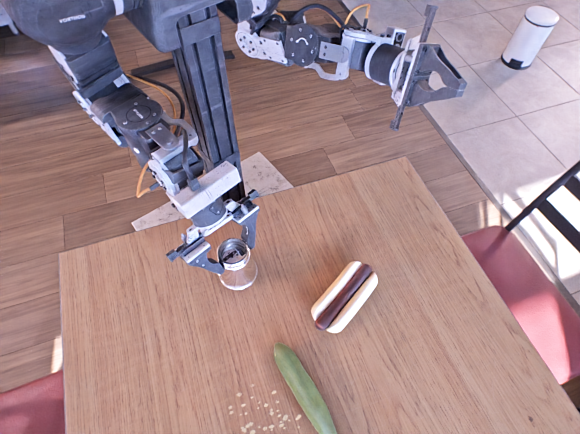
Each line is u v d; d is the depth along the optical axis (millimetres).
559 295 971
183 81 628
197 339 632
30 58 2163
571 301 1466
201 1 468
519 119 2001
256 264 708
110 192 1685
